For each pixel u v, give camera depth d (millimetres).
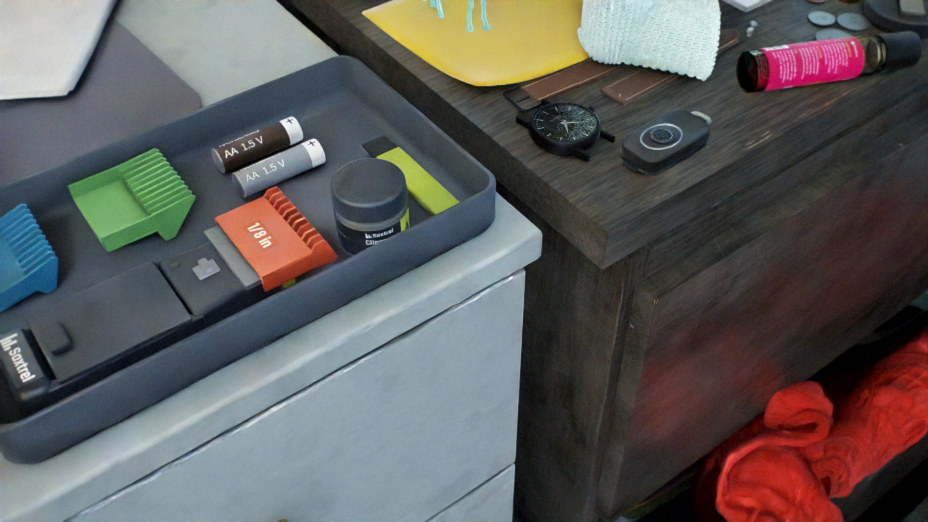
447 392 501
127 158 478
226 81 559
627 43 540
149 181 461
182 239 456
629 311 522
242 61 574
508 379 535
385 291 434
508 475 617
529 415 686
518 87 549
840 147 566
